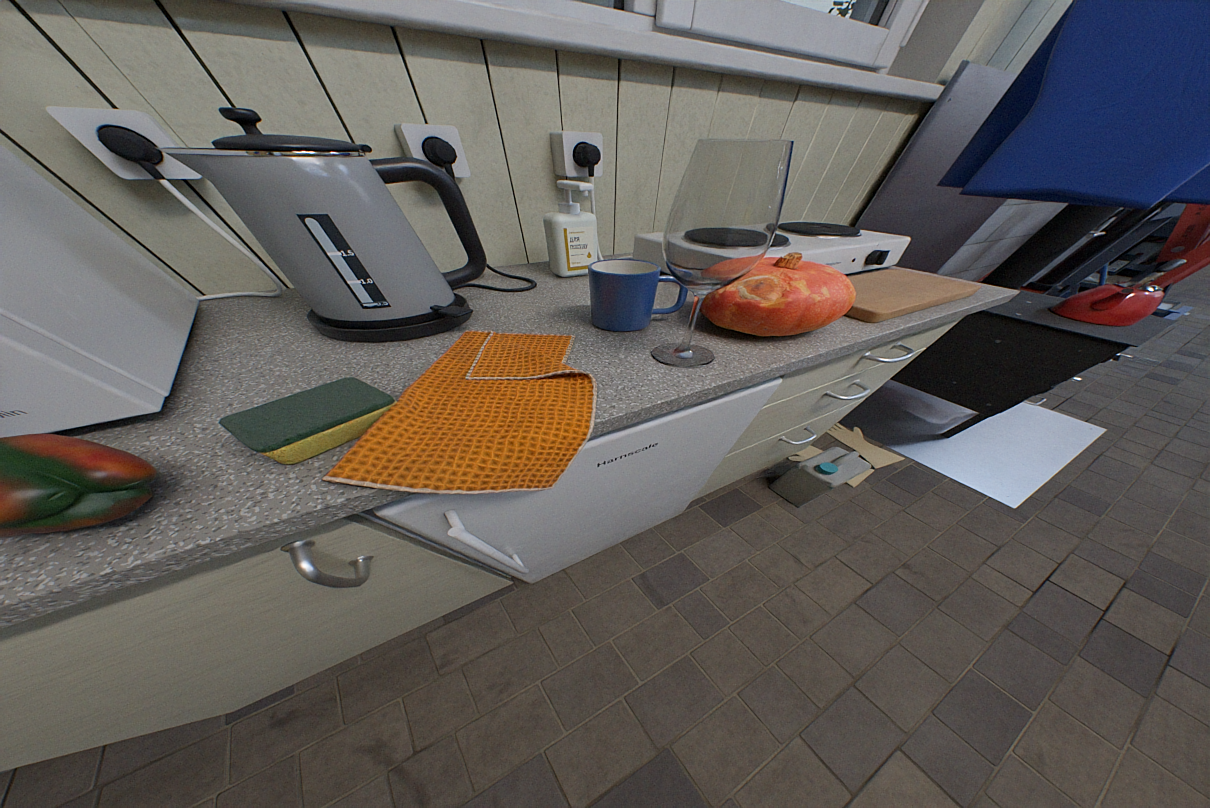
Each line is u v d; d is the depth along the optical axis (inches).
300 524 8.67
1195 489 47.95
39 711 12.37
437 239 22.69
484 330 16.81
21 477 6.51
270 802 23.43
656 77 20.86
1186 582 37.24
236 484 8.98
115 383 9.66
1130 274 114.07
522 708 27.65
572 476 15.55
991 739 26.79
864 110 29.38
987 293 23.22
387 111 17.03
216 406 11.57
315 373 13.36
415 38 15.58
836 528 41.68
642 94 21.25
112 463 7.28
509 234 24.49
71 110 12.55
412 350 15.02
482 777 24.58
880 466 49.58
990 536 41.26
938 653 31.38
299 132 16.30
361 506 9.23
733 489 46.15
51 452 7.03
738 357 15.17
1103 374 73.48
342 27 14.50
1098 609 34.80
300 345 15.16
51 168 14.13
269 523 8.13
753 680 29.49
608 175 24.30
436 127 17.28
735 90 23.45
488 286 21.42
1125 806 24.18
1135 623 33.81
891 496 45.78
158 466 9.41
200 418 11.06
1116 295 37.19
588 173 21.64
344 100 16.13
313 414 9.69
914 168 36.88
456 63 16.75
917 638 32.32
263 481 9.08
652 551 38.76
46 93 12.81
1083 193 29.01
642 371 14.03
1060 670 30.55
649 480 22.10
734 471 36.94
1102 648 31.99
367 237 12.53
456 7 14.79
